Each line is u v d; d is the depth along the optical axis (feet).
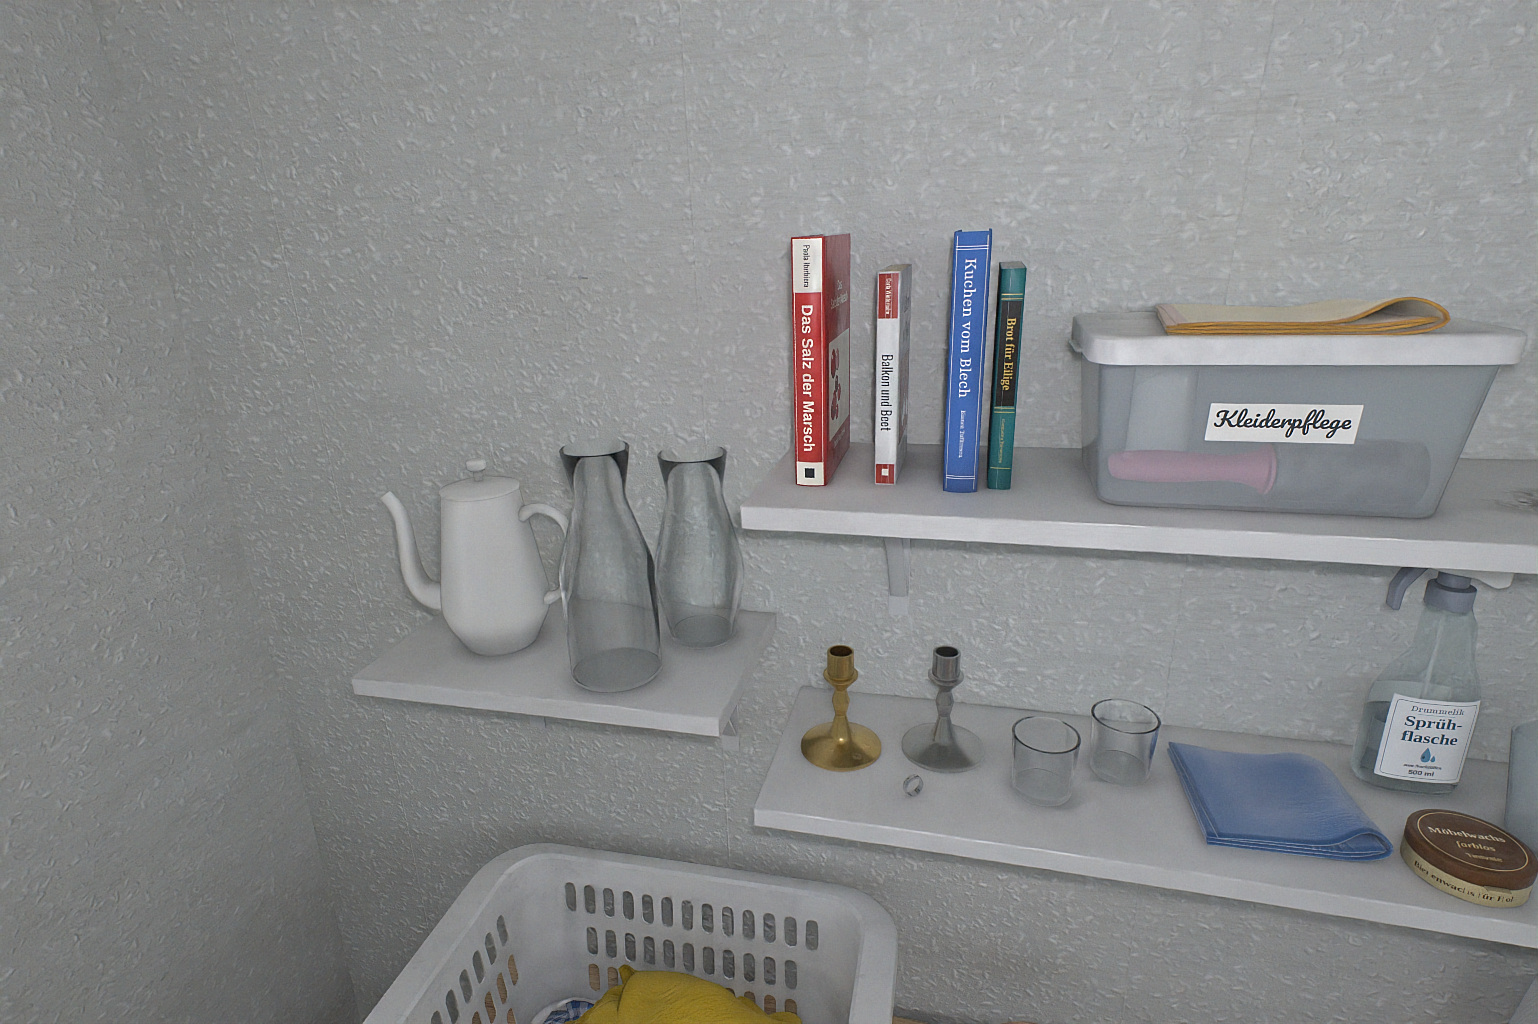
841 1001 3.542
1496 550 1.950
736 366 3.065
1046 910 3.528
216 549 3.821
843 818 2.670
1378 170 2.413
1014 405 2.359
